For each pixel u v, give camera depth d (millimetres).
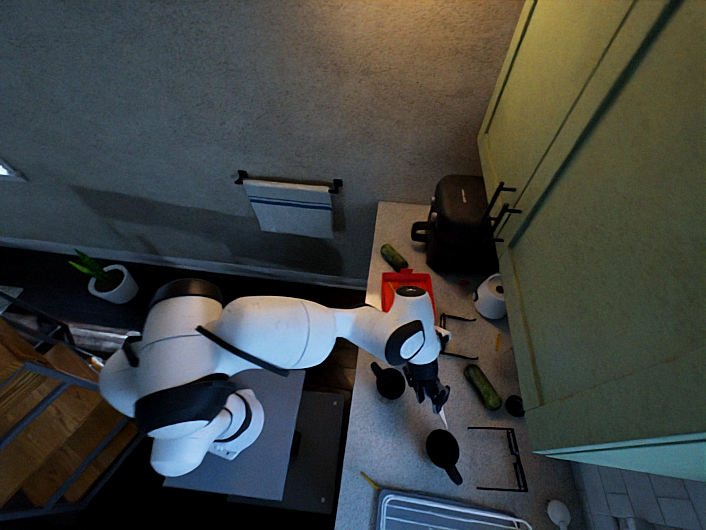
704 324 255
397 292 680
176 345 398
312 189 1390
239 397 842
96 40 1068
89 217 1986
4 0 1006
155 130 1346
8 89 1282
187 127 1309
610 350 353
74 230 2148
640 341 315
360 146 1263
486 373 998
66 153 1541
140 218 1913
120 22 1010
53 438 1257
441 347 723
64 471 1365
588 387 382
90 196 1802
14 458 1216
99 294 1980
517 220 621
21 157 1612
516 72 735
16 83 1253
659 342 294
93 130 1396
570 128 468
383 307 1113
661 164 312
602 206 392
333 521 1447
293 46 994
